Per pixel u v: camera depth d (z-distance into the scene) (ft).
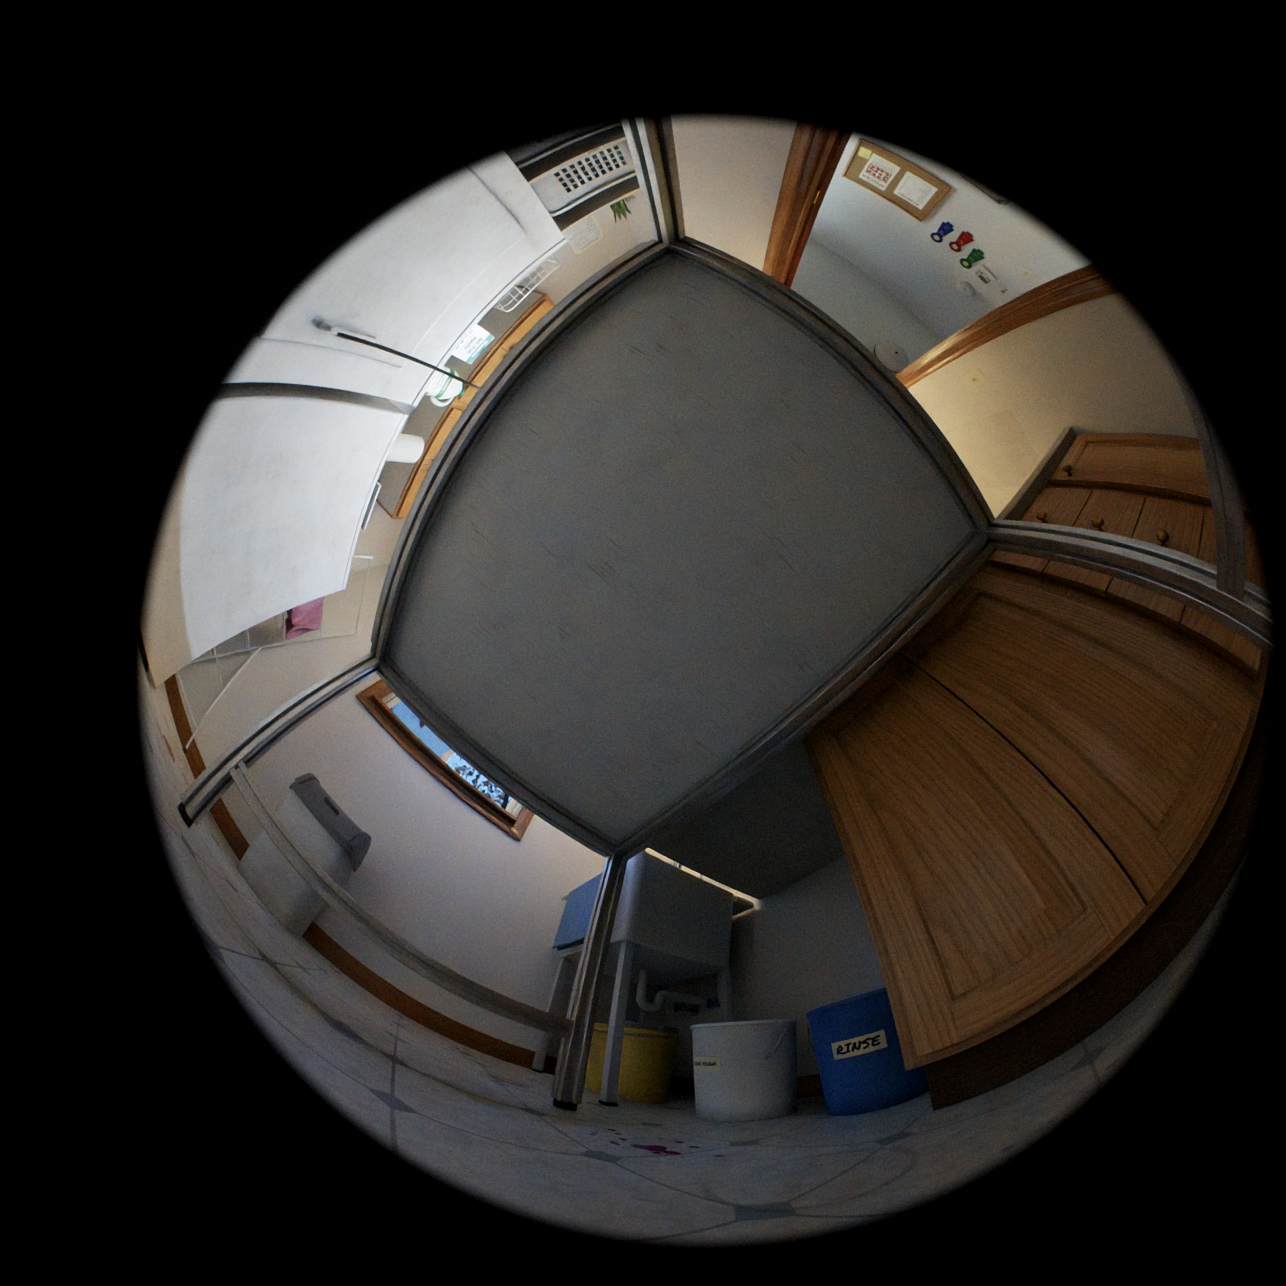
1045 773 0.895
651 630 1.982
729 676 2.103
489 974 2.254
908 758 1.677
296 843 0.650
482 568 1.795
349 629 3.467
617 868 2.612
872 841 1.503
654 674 2.104
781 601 1.895
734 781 2.274
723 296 1.040
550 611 1.930
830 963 2.502
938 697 1.744
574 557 1.790
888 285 3.100
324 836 1.382
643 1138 0.405
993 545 1.495
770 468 1.570
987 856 0.932
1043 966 0.394
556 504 1.650
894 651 1.848
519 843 4.057
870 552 1.746
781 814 3.155
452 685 2.166
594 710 2.224
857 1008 1.171
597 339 1.177
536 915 3.381
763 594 1.880
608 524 1.713
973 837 1.050
